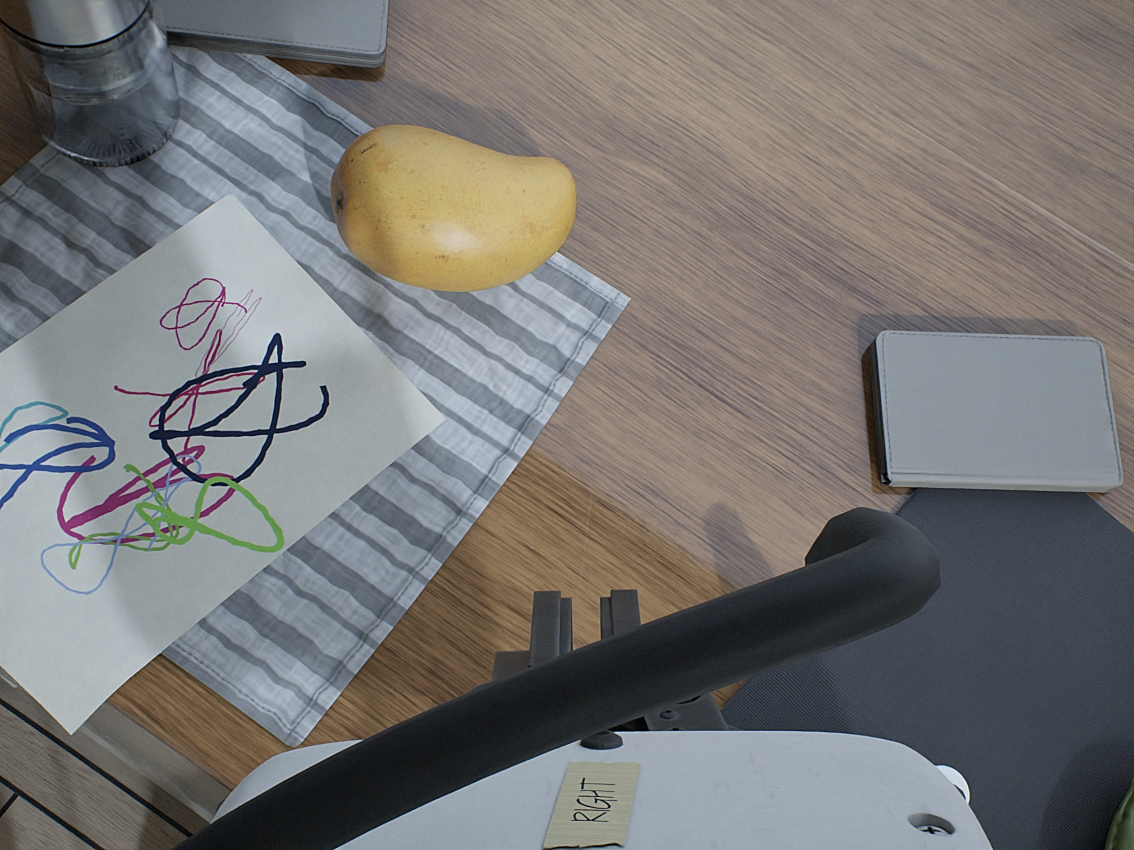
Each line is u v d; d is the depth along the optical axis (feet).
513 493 2.267
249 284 2.322
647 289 2.407
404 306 2.343
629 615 0.903
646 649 0.284
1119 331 2.481
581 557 2.247
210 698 2.116
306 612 2.168
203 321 2.293
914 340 2.390
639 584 2.244
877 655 2.244
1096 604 2.312
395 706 2.142
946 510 2.334
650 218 2.449
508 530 2.247
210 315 2.297
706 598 2.249
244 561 2.180
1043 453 2.352
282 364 2.285
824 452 2.350
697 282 2.421
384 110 2.455
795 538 2.297
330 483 2.233
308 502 2.220
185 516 2.191
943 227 2.508
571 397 2.330
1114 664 2.284
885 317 2.440
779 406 2.367
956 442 2.340
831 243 2.473
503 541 2.240
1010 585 2.306
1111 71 2.888
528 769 0.663
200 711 2.109
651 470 2.306
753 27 2.595
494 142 2.461
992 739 2.224
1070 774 2.221
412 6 2.525
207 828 0.301
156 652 2.123
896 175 2.530
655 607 2.235
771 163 2.510
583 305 2.380
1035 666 2.268
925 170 2.540
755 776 0.652
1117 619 2.308
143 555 2.166
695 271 2.427
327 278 2.342
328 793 0.291
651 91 2.528
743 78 2.557
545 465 2.288
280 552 2.190
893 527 0.294
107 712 3.177
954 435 2.344
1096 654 2.286
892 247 2.484
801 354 2.401
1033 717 2.242
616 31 2.558
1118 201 2.797
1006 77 2.858
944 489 2.345
